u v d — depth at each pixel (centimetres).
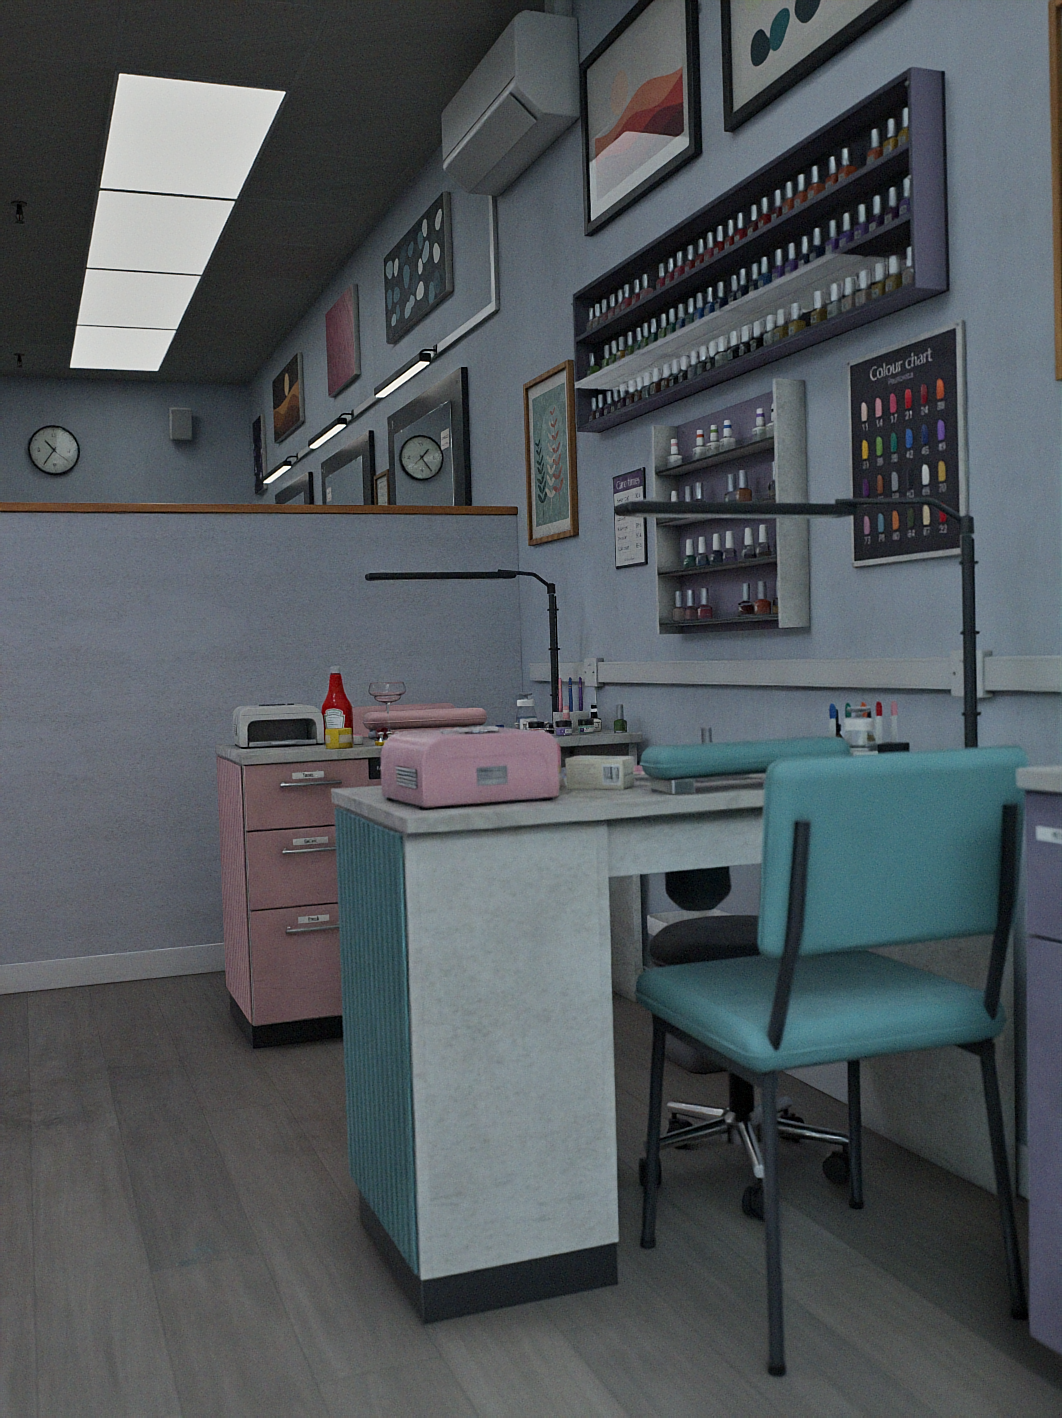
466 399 514.1
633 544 382.0
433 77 471.1
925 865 187.3
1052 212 221.8
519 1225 206.2
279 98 482.1
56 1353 196.0
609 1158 211.2
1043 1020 171.9
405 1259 206.3
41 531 416.6
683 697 359.1
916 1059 261.5
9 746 415.3
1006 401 237.5
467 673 466.3
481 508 465.1
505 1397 181.1
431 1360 191.3
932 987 204.7
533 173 442.1
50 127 502.9
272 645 442.6
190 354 881.6
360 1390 183.9
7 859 416.1
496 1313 204.5
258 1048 349.7
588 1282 210.8
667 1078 315.0
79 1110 304.5
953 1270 213.6
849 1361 187.3
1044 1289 173.7
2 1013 392.8
